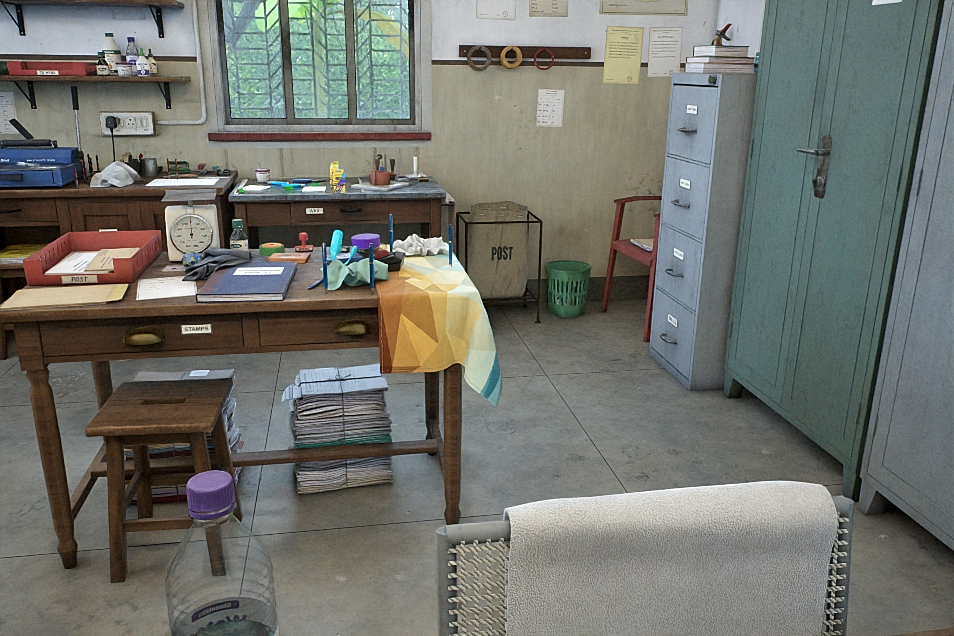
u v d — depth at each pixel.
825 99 2.572
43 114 3.867
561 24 4.176
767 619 0.865
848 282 2.496
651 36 4.278
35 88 3.827
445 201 3.993
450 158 4.286
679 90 3.376
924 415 2.193
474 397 3.315
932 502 2.174
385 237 4.354
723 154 3.101
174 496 2.491
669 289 3.568
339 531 2.355
